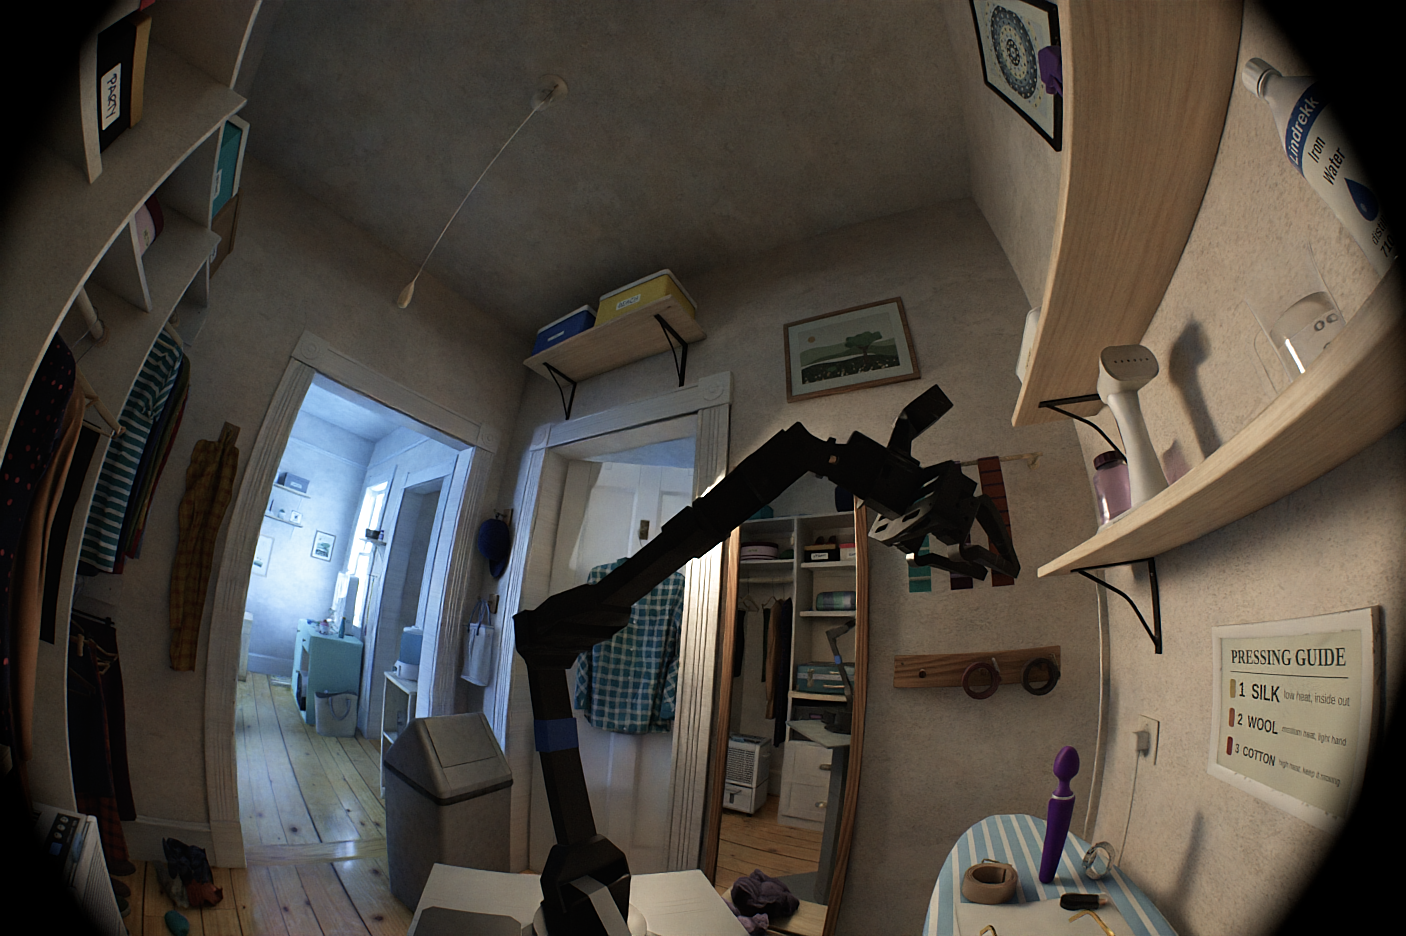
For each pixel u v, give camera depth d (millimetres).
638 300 1473
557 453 1908
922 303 1118
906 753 765
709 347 1539
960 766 685
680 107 1002
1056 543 735
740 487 345
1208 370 260
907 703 811
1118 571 575
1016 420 723
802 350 1296
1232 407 224
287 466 3058
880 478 311
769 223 1431
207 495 814
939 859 607
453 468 2370
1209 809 150
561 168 1226
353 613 2680
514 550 1751
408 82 799
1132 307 364
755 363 1395
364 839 1082
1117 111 159
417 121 950
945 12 536
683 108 1005
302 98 703
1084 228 295
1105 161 212
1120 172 213
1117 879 211
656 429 1596
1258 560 182
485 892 350
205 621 763
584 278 1787
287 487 2924
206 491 806
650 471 1939
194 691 658
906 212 1250
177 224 439
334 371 1294
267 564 2748
